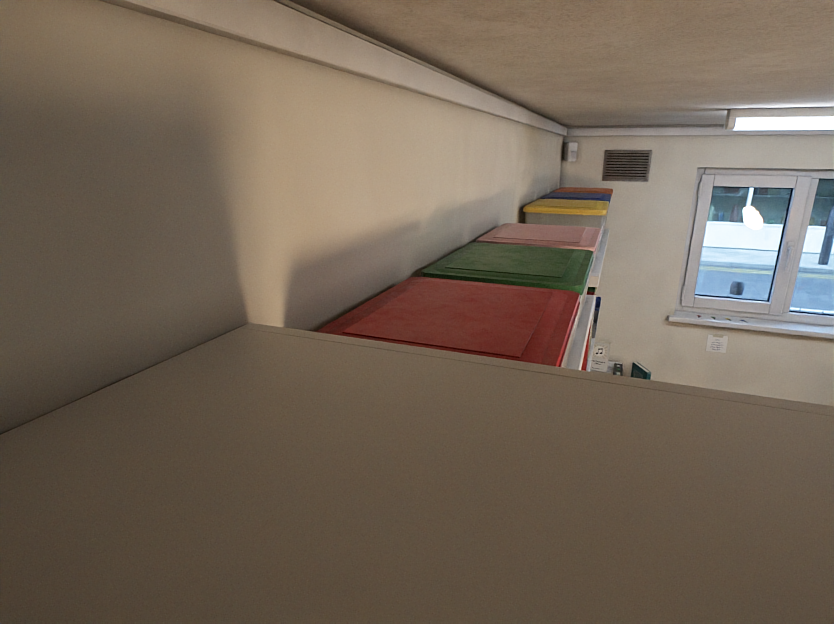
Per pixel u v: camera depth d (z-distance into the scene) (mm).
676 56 829
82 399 364
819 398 2861
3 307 315
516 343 574
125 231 387
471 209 1291
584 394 377
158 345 428
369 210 763
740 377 2977
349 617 195
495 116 1414
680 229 2887
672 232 2905
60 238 343
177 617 195
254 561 221
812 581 213
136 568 217
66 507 254
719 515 251
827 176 2672
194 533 237
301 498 262
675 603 202
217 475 280
